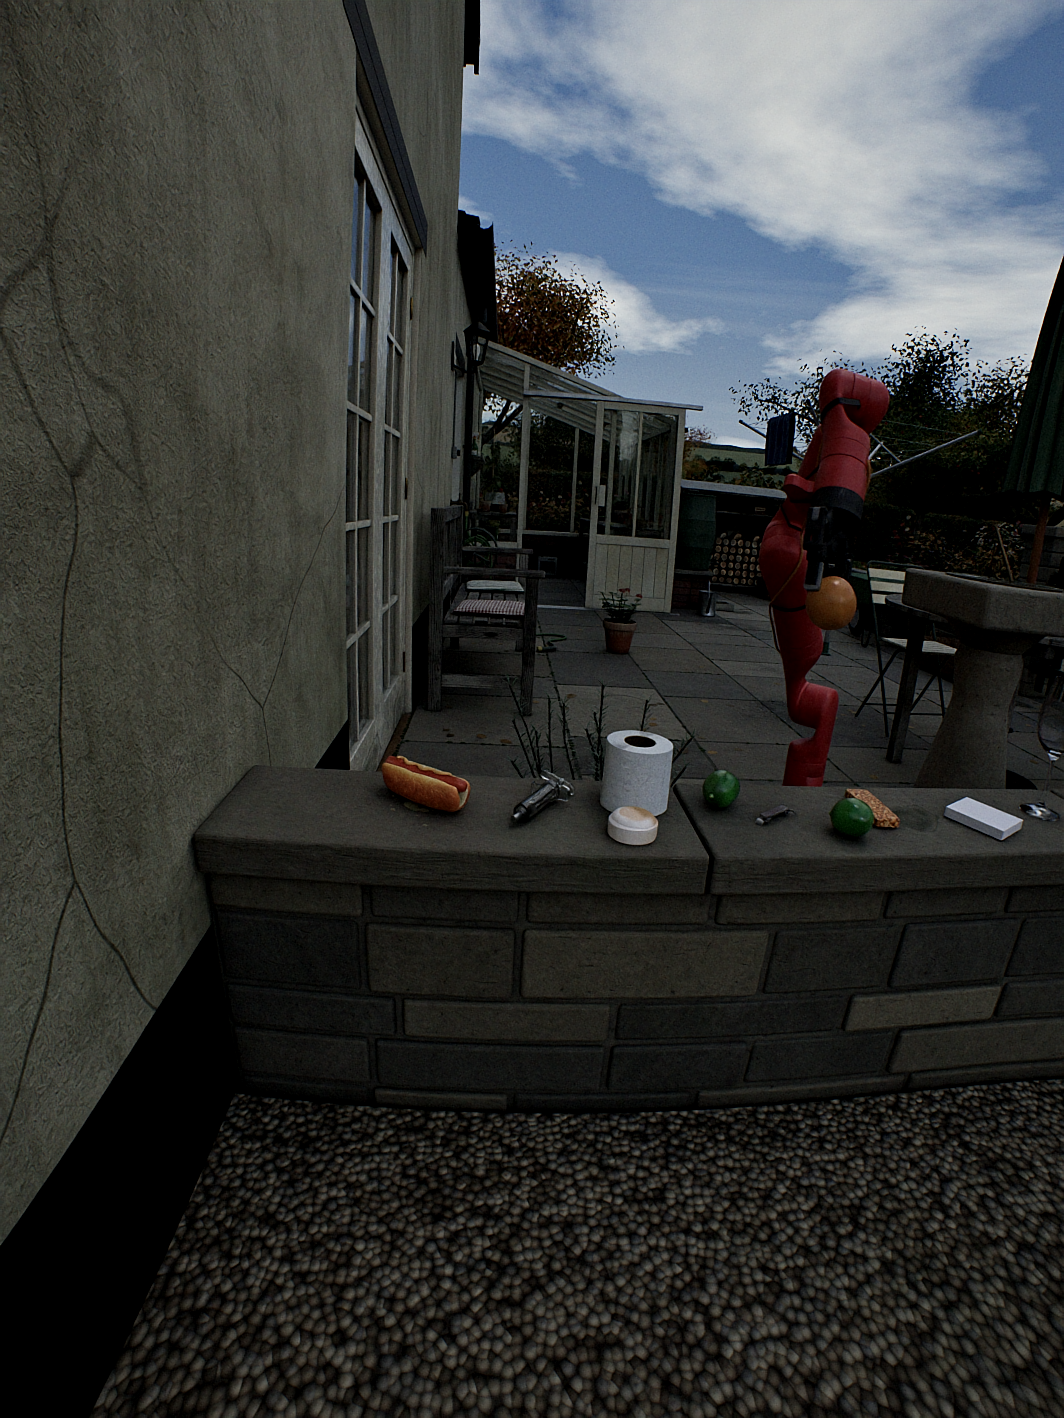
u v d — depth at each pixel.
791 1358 0.678
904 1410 0.640
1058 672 4.127
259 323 1.007
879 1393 0.651
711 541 7.059
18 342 0.482
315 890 0.921
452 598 4.652
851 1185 0.890
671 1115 1.031
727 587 9.154
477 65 4.180
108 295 0.595
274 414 1.124
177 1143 0.799
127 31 0.593
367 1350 0.673
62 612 0.574
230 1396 0.624
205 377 0.837
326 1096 1.037
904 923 0.980
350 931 0.947
